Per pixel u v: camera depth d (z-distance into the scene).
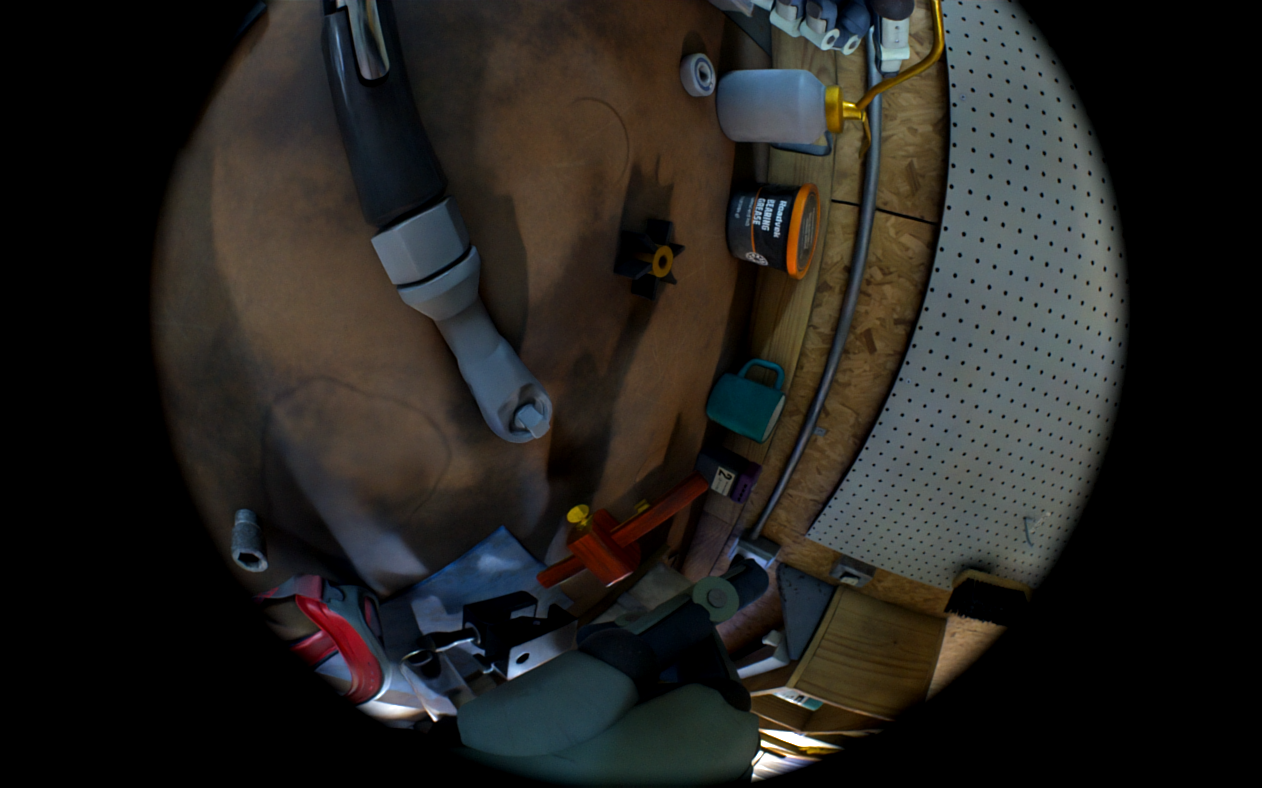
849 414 0.424
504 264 0.170
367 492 0.126
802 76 0.215
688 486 0.268
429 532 0.162
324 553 0.098
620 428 0.303
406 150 0.087
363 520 0.123
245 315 0.069
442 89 0.111
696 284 0.333
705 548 0.714
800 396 0.478
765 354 0.482
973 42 0.145
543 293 0.196
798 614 0.436
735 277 0.404
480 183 0.145
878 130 0.287
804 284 0.413
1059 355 0.162
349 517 0.116
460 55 0.110
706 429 0.492
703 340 0.383
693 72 0.218
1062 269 0.150
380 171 0.083
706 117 0.267
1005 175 0.184
